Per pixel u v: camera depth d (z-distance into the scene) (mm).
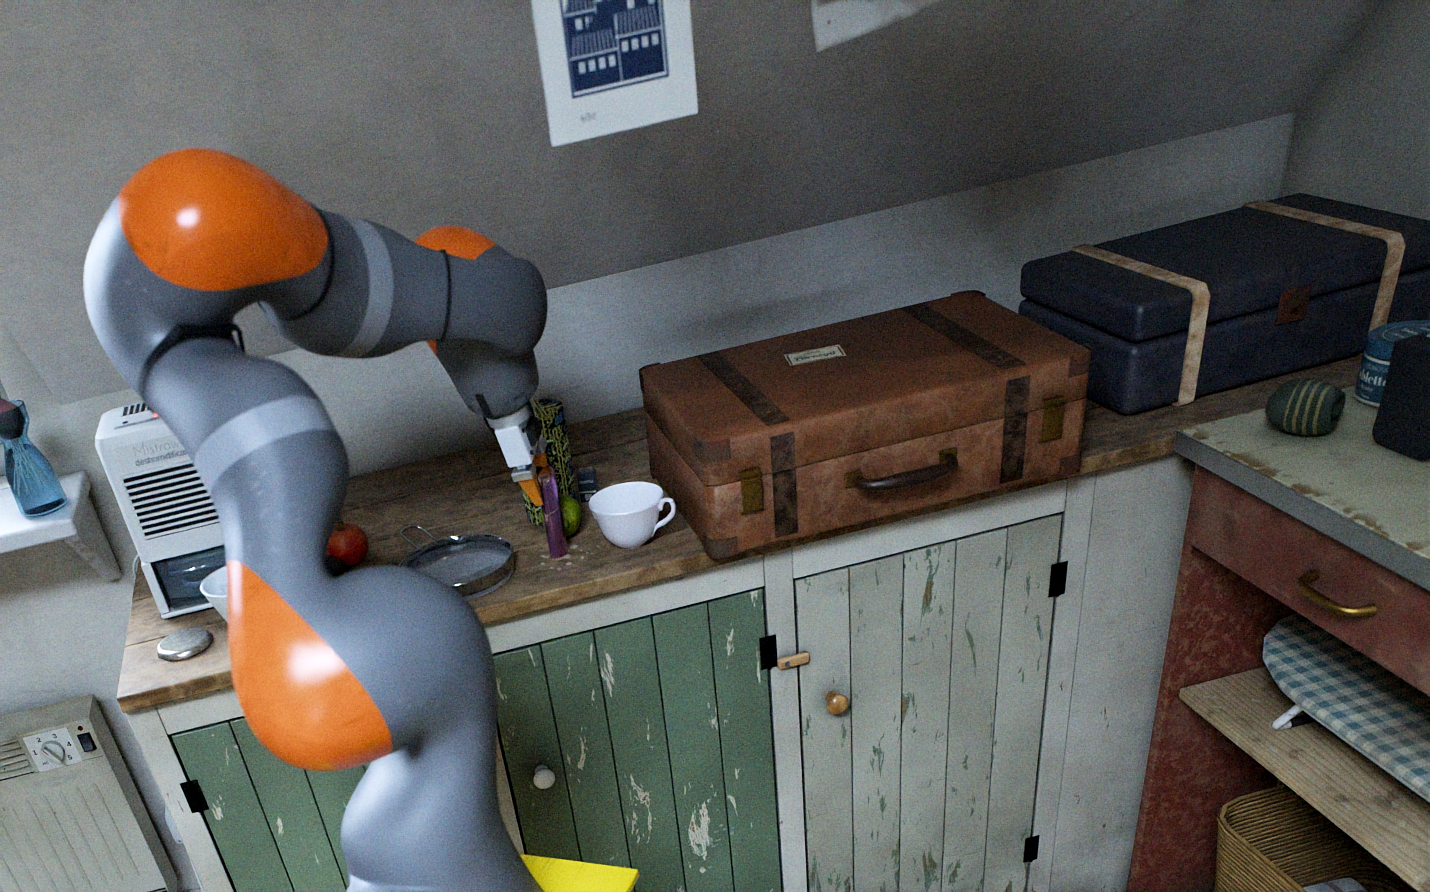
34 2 1289
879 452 1551
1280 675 1680
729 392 1631
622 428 2025
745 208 1890
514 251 1850
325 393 1988
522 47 1499
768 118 1719
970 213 2007
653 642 1711
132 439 1594
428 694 1138
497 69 1521
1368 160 1896
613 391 2071
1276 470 1481
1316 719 1628
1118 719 1948
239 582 1124
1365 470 1443
